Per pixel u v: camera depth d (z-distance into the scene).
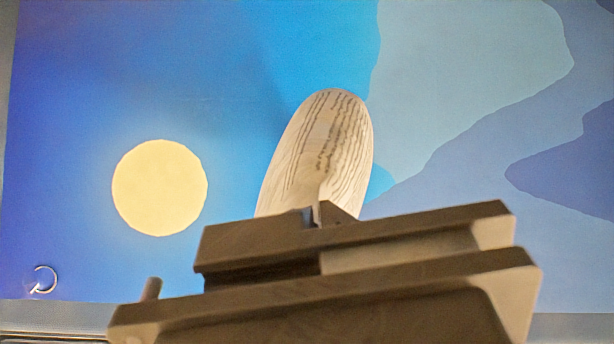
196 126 0.439
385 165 0.435
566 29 0.449
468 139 0.437
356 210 0.306
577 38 0.448
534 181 0.433
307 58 0.446
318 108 0.292
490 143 0.437
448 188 0.432
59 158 0.436
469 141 0.437
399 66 0.445
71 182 0.433
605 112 0.440
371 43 0.447
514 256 0.089
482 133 0.438
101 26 0.449
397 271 0.091
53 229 0.428
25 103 0.441
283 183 0.205
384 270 0.092
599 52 0.447
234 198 0.432
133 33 0.448
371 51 0.446
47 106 0.441
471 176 0.434
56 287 0.423
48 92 0.442
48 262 0.425
